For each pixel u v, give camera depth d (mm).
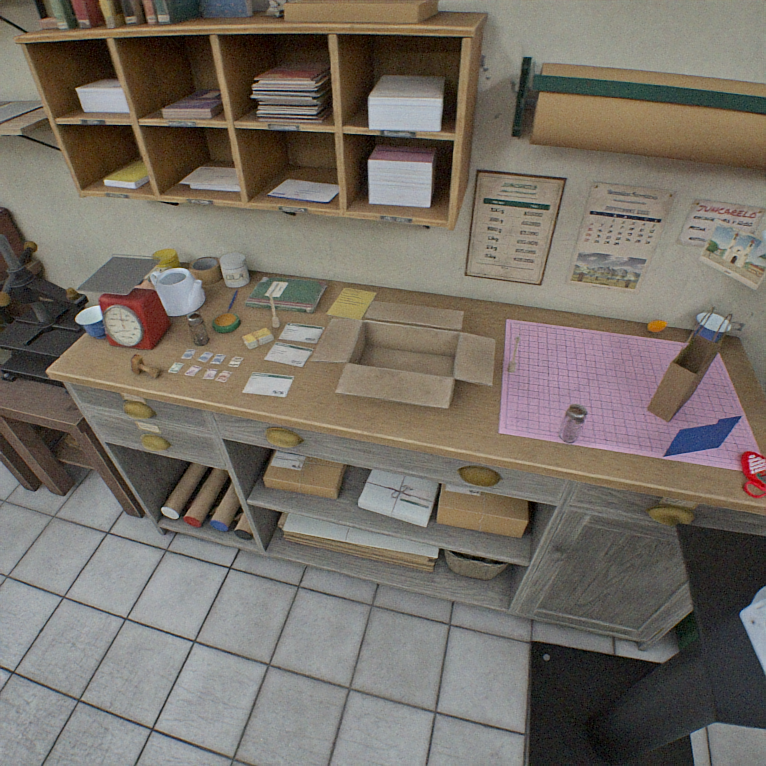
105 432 1466
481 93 1122
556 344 1339
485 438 1101
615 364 1276
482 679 1533
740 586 794
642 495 1048
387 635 1641
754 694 672
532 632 1638
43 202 1677
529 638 1623
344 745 1404
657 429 1109
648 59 989
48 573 1798
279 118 1037
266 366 1289
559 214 1270
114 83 1148
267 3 1096
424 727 1437
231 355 1324
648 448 1069
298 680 1538
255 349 1342
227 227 1562
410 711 1470
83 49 1172
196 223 1581
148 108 1115
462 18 914
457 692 1507
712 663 708
